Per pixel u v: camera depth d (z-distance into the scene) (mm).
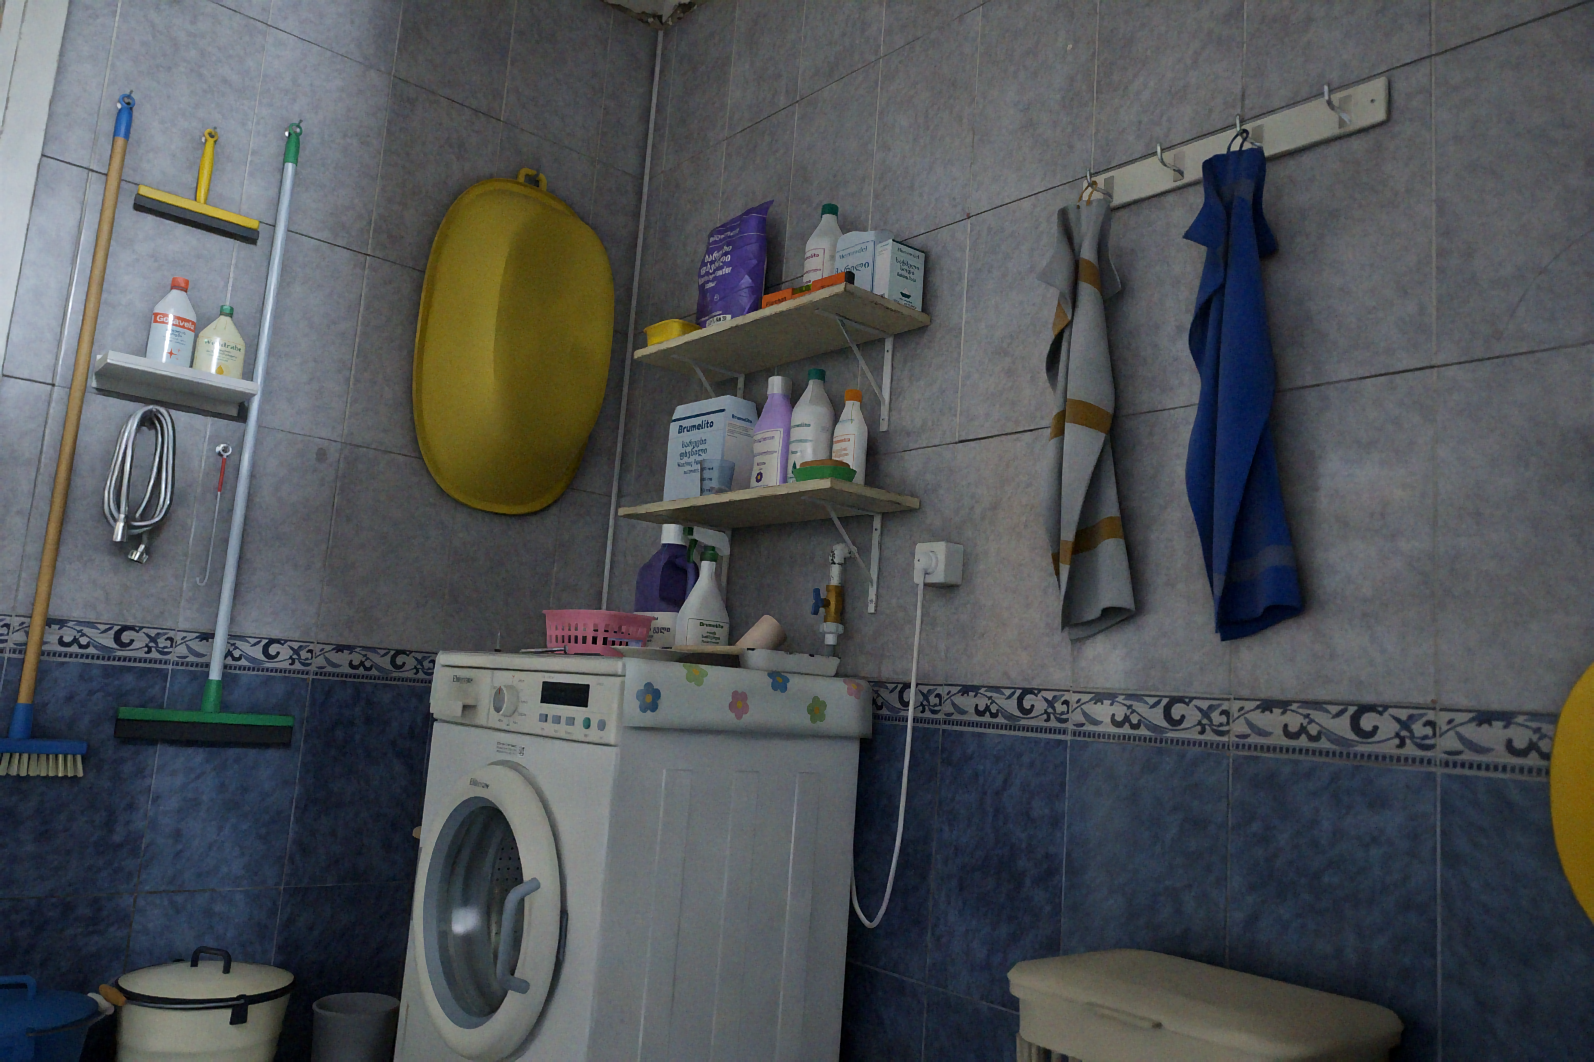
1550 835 1223
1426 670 1340
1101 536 1654
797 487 1925
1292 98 1580
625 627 2054
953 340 1998
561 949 1616
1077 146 1853
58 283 2048
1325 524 1456
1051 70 1920
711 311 2367
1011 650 1801
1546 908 1215
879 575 2047
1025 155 1935
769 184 2484
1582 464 1252
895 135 2196
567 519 2683
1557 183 1313
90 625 2048
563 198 2730
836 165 2319
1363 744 1380
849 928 1972
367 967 2324
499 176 2625
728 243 2384
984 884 1771
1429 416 1380
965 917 1789
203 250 2207
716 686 1692
